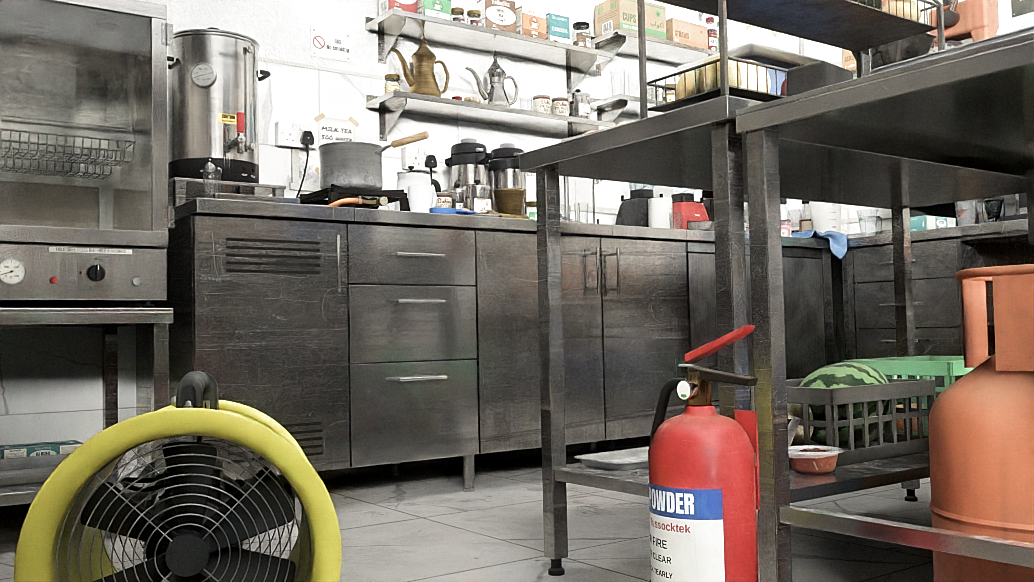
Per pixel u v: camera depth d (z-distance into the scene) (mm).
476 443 3139
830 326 4251
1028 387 1311
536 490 3144
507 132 4033
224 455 2655
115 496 1216
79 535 1335
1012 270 1333
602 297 3486
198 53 2982
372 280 2945
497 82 3834
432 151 3767
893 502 2786
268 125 3421
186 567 1220
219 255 2672
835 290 5024
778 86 2125
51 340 2977
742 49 2096
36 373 2949
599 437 3446
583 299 3431
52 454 2810
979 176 2287
